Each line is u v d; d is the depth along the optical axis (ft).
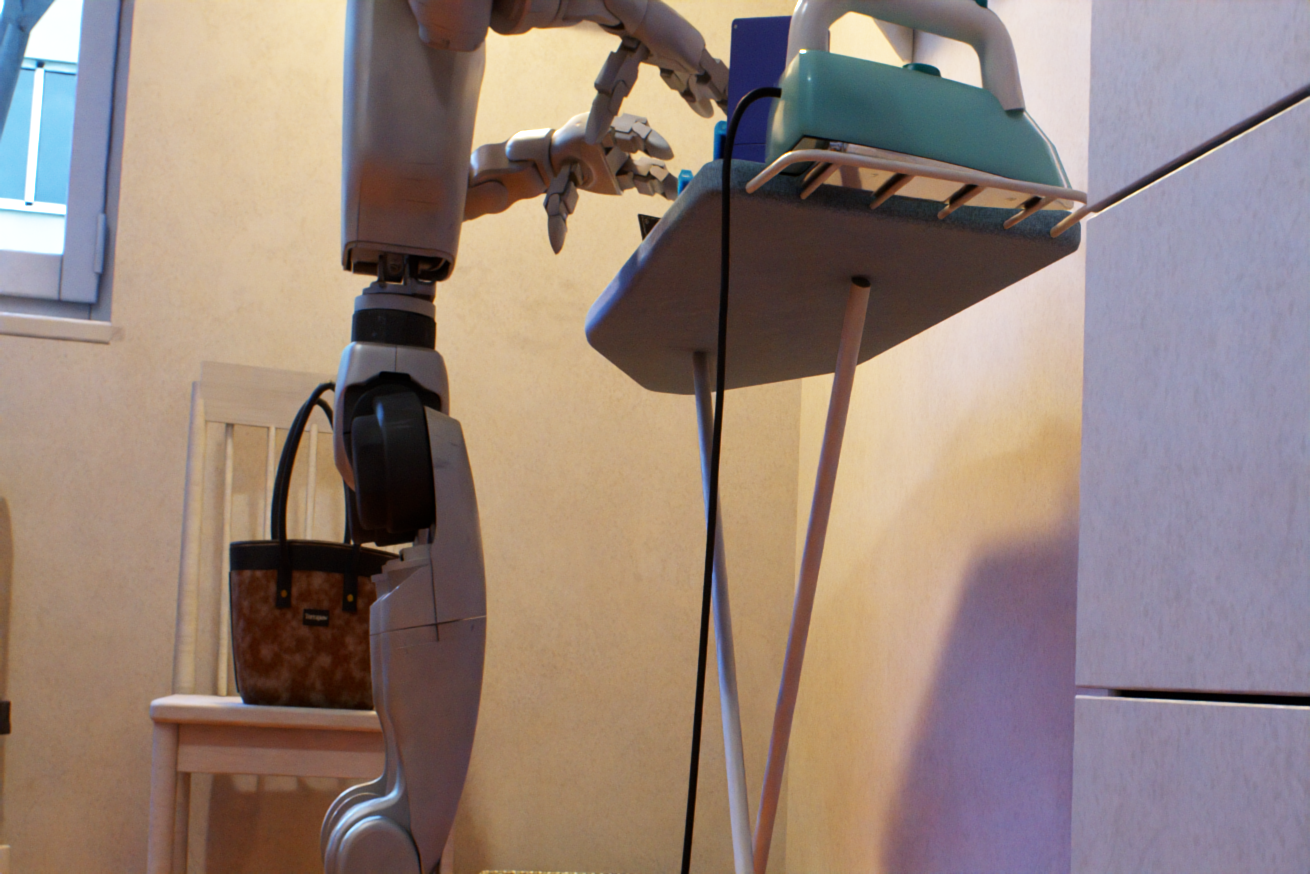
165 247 9.152
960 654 7.656
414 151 5.627
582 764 9.847
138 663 9.024
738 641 10.198
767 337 7.105
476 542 5.467
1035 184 4.922
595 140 5.607
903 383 8.580
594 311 7.007
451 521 5.410
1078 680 2.943
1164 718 2.641
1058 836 6.577
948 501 7.892
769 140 5.002
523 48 9.886
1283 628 2.328
